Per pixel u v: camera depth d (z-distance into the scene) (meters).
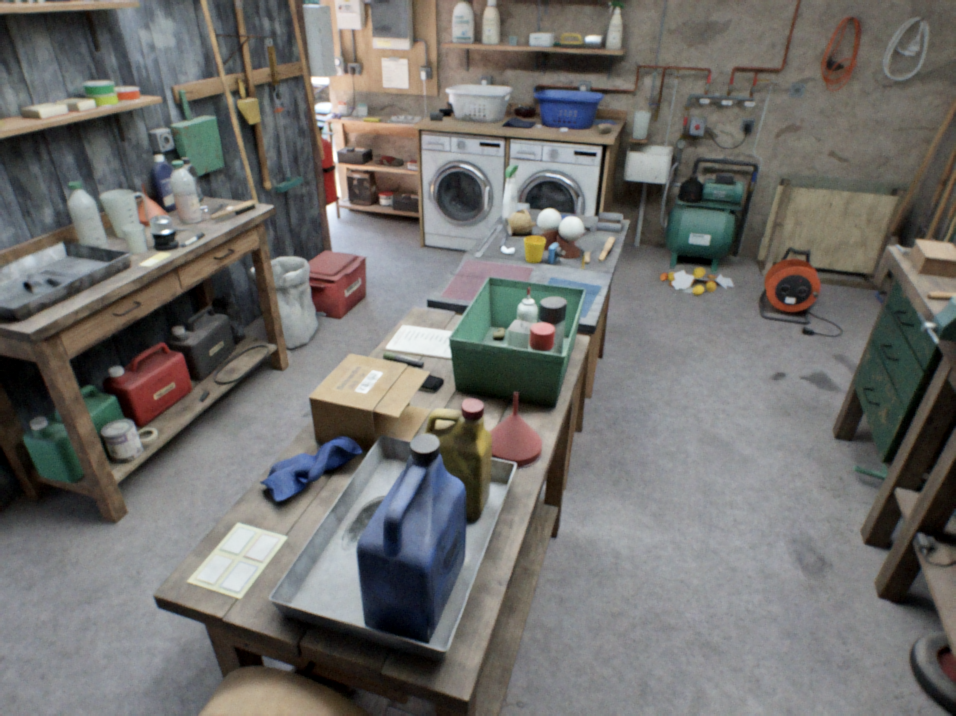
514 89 4.505
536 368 1.539
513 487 1.348
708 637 1.927
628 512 2.375
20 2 2.094
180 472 2.537
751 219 4.447
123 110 2.353
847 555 2.210
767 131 4.142
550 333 1.523
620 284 4.155
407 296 3.961
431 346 1.850
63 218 2.379
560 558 2.183
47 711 1.710
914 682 1.811
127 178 2.627
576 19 4.163
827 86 3.823
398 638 0.978
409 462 1.013
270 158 3.523
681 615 1.992
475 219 4.388
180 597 1.100
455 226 4.516
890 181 4.063
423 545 0.942
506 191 2.766
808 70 3.904
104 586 2.061
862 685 1.801
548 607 2.012
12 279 2.103
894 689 1.792
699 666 1.845
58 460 2.185
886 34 3.693
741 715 1.723
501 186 4.257
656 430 2.811
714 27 3.944
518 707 1.735
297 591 1.109
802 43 3.843
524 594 1.865
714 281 4.091
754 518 2.357
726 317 3.764
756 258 4.572
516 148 4.072
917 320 2.101
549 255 2.440
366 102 4.903
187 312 3.103
